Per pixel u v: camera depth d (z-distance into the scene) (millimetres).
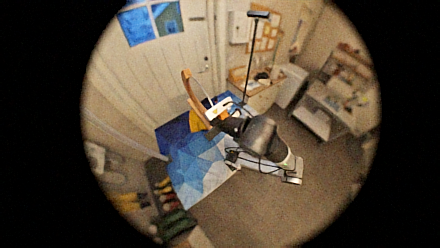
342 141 1388
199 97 326
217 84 1171
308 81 2511
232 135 213
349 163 1064
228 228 703
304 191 930
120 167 611
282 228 662
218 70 979
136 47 439
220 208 857
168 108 966
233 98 918
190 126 688
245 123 208
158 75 682
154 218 572
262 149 148
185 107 1104
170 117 1063
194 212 800
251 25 759
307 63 2274
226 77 1088
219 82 1102
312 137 1495
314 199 832
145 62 546
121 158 687
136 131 731
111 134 190
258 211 831
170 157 519
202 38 708
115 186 419
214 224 727
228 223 743
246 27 690
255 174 1138
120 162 595
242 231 679
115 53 360
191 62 806
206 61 897
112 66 388
